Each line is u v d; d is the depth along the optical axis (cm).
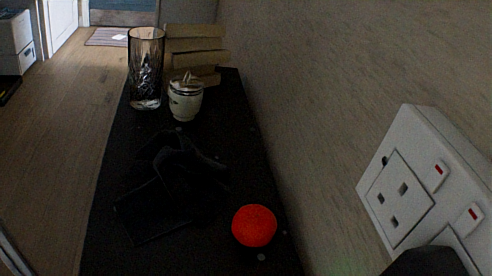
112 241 34.0
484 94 15.8
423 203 16.4
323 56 37.6
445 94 19.0
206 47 62.7
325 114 36.8
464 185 13.6
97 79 209.8
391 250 18.7
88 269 30.2
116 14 291.0
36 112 166.3
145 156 46.1
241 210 36.7
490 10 14.8
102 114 178.4
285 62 50.6
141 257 33.3
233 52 94.9
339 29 33.7
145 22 303.7
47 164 136.9
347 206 31.0
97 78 210.9
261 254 37.1
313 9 40.4
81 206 123.2
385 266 24.0
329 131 35.7
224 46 112.4
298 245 42.2
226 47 108.0
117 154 46.1
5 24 164.0
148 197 39.1
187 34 58.0
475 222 12.1
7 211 109.4
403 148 18.5
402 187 18.6
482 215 11.9
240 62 84.3
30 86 186.6
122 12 291.2
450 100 18.6
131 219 36.9
